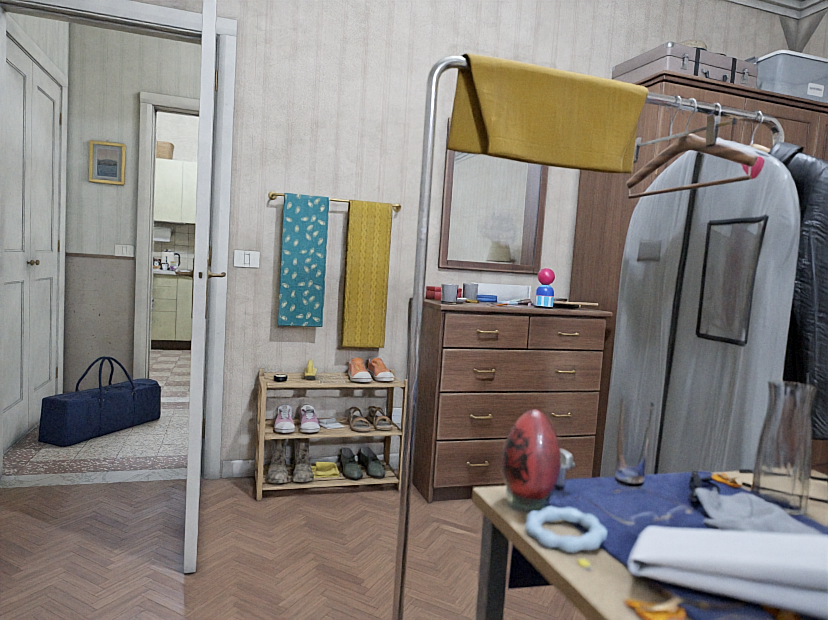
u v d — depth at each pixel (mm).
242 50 2672
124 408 3448
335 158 2850
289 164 2785
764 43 3590
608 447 1638
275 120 2746
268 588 1900
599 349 2851
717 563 606
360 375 2691
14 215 3000
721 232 1285
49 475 2714
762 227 1169
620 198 2905
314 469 2829
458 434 2658
